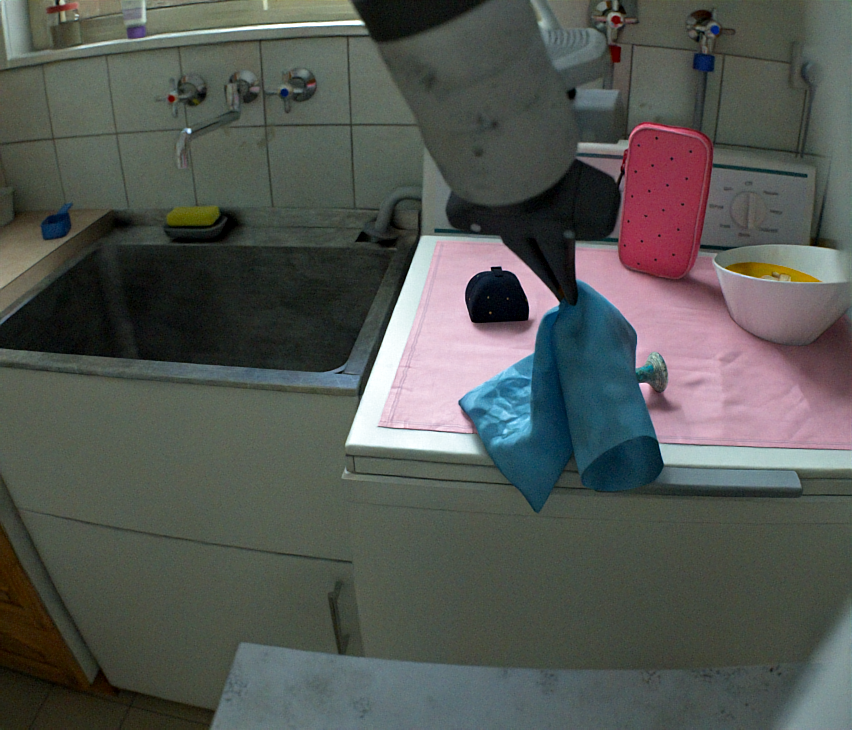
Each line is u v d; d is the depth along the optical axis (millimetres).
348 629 984
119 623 1081
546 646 670
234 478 851
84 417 836
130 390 801
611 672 357
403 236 1156
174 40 1052
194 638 1063
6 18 1063
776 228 943
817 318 652
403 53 259
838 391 622
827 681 69
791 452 544
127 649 1125
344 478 581
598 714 333
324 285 1145
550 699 344
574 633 654
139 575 994
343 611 962
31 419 854
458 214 389
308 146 1141
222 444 824
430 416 599
